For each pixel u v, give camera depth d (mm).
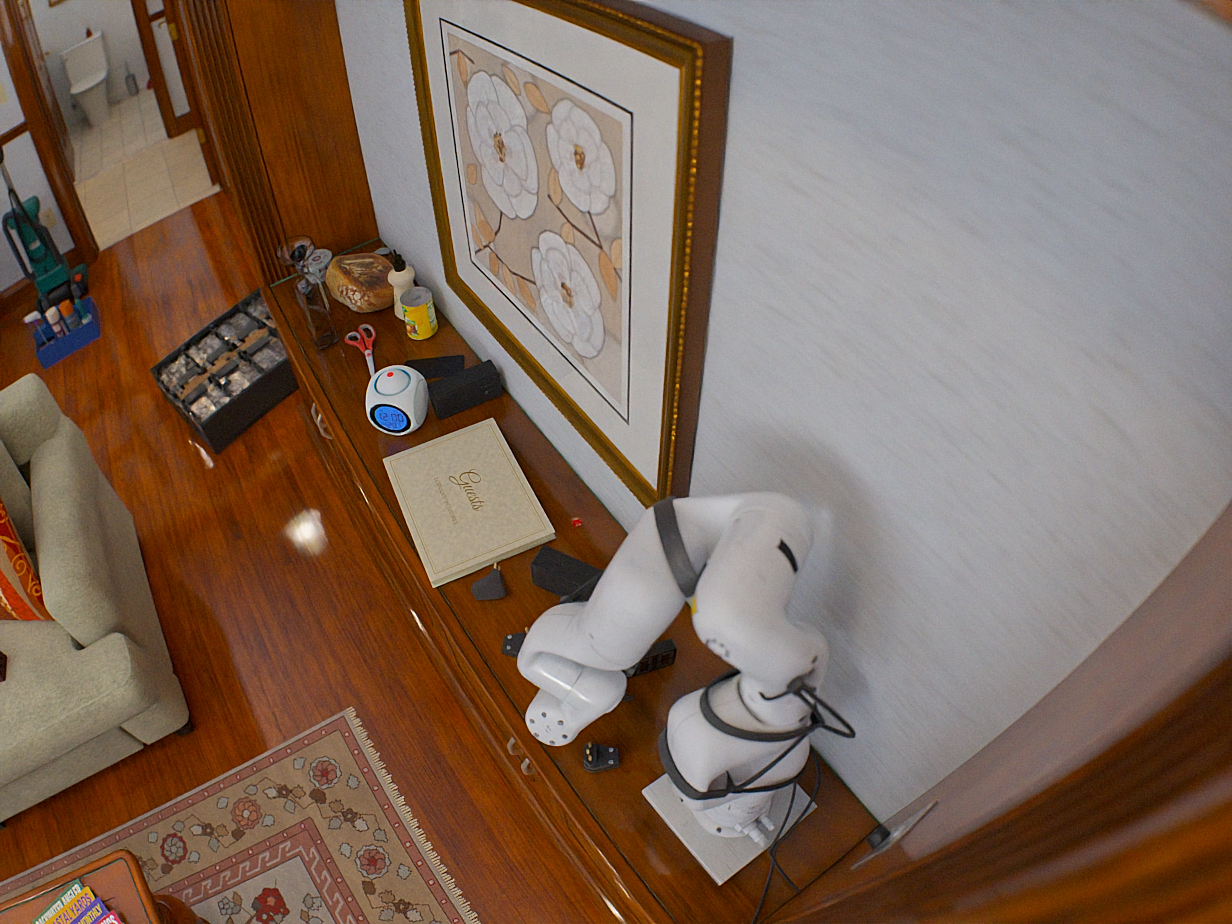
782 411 827
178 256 3409
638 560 728
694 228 745
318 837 1689
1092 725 298
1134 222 372
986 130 442
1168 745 171
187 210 3722
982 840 312
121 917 1070
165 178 4043
